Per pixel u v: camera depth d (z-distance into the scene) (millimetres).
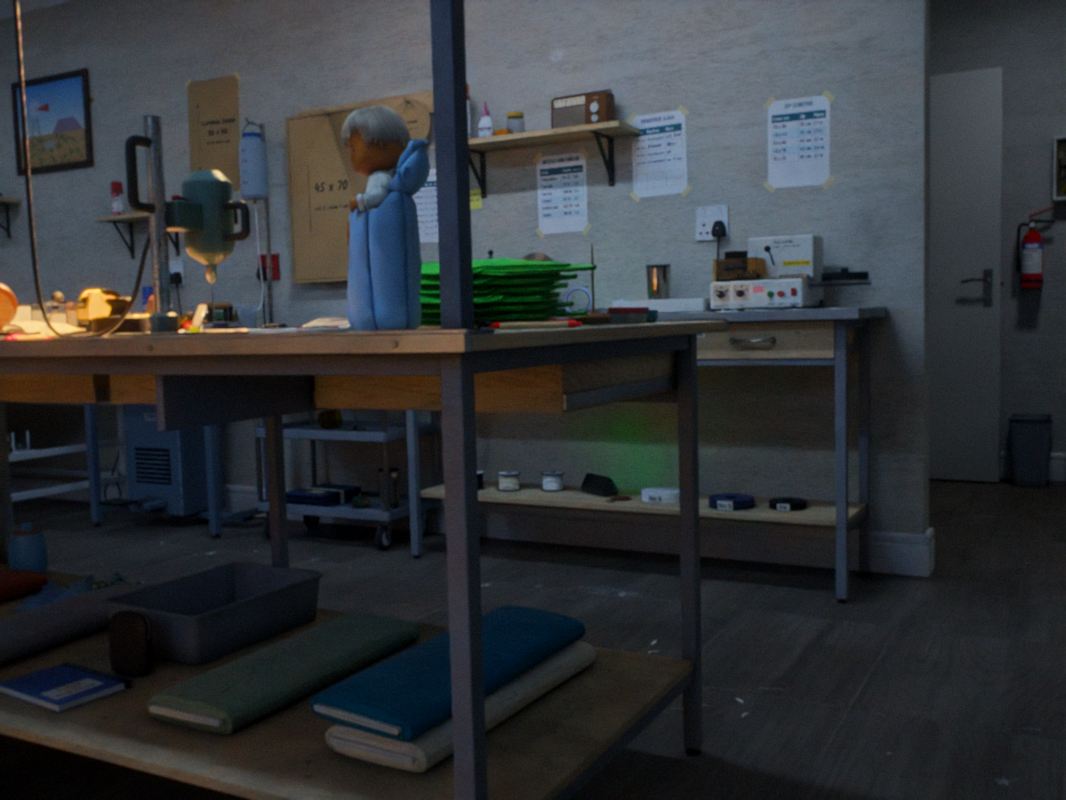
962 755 2053
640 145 3786
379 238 1310
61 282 5359
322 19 4425
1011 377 5274
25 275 5490
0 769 2112
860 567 3449
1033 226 5077
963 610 3029
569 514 4036
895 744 2113
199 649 2111
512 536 4168
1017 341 5247
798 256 3330
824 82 3459
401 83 4261
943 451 5272
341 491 4289
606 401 1759
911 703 2329
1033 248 5069
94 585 2726
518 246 4063
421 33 4195
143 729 1788
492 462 4202
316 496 4193
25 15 5321
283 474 2575
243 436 4841
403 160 1338
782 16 3507
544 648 1906
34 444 5570
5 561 3095
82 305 2238
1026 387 5245
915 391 3403
